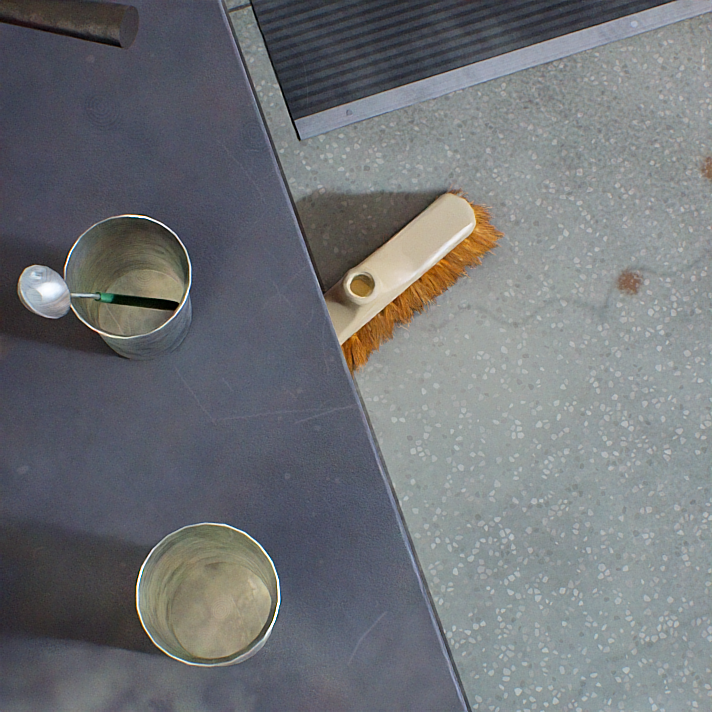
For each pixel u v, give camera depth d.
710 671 1.814
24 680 0.984
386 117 1.957
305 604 0.995
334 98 1.960
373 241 1.923
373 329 1.862
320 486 1.010
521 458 1.867
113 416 1.020
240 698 0.982
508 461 1.867
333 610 0.994
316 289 1.038
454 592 1.834
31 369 1.027
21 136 1.060
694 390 1.884
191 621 0.989
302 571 0.999
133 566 1.000
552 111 1.959
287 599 0.995
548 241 1.923
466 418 1.877
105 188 1.053
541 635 1.823
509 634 1.824
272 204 1.050
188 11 1.079
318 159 1.946
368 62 1.971
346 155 1.947
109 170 1.055
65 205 1.050
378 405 1.881
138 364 1.027
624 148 1.949
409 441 1.872
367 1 1.988
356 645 0.989
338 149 1.948
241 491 1.010
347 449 1.015
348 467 1.013
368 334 1.852
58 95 1.067
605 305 1.906
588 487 1.860
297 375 1.026
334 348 1.029
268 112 1.959
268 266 1.041
